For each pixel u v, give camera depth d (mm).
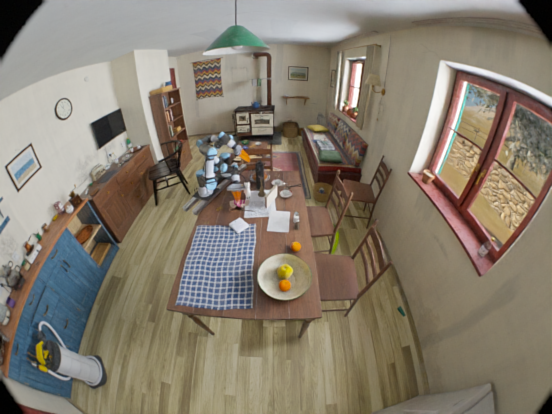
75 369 609
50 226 1069
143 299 1585
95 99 1552
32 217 863
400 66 1380
